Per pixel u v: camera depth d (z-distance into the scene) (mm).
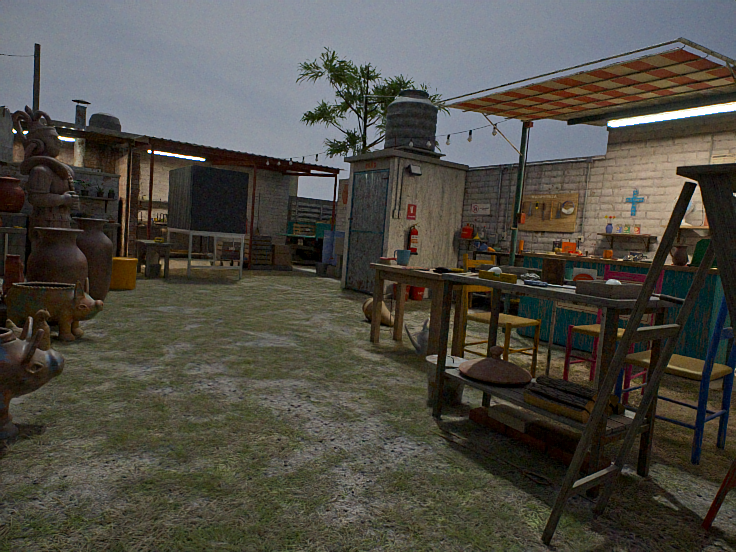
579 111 4637
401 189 7431
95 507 1600
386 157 7499
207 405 2541
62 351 3339
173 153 10715
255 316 5193
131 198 9749
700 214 5338
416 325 5427
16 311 3515
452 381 2811
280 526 1575
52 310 3559
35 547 1391
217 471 1891
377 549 1499
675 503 1933
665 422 2873
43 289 3540
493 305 2822
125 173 10255
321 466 1997
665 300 1994
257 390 2858
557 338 4921
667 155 5628
